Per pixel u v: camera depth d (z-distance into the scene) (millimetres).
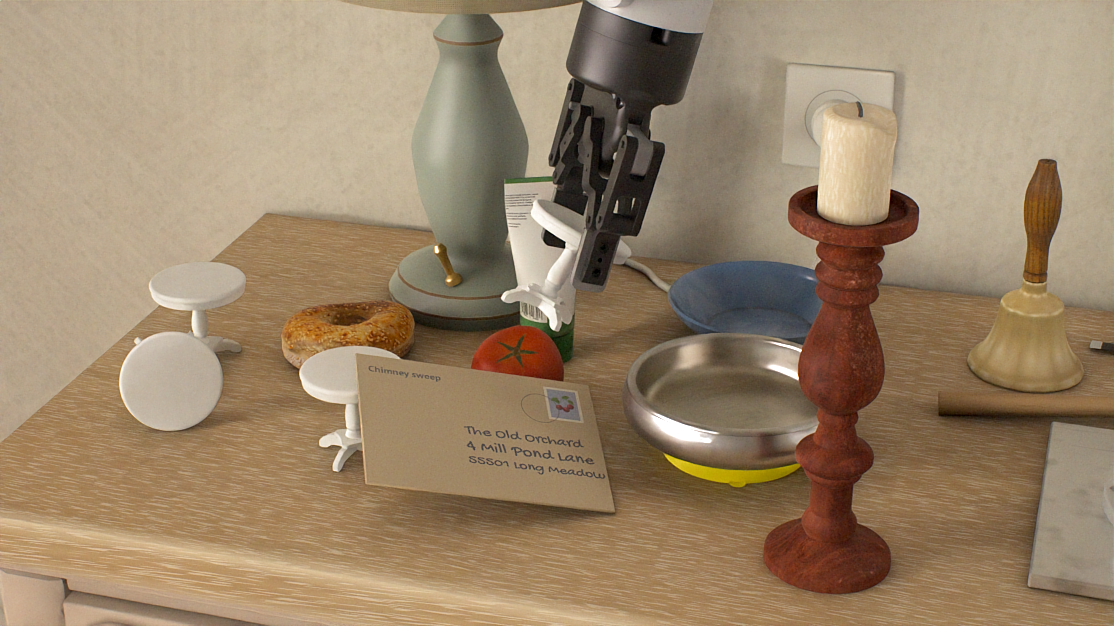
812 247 1520
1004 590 1093
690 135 1512
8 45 1667
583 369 1356
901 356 1376
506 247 1459
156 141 1662
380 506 1180
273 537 1146
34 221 1735
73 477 1213
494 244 1428
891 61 1440
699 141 1512
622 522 1162
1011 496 1191
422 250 1479
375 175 1611
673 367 1281
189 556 1137
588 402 1240
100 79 1653
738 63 1476
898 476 1215
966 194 1465
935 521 1163
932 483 1206
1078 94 1408
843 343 1044
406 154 1594
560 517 1168
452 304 1408
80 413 1294
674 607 1077
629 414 1212
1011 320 1328
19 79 1678
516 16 1515
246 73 1608
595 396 1317
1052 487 1182
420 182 1409
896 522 1162
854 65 1450
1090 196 1437
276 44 1588
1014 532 1152
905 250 1498
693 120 1506
